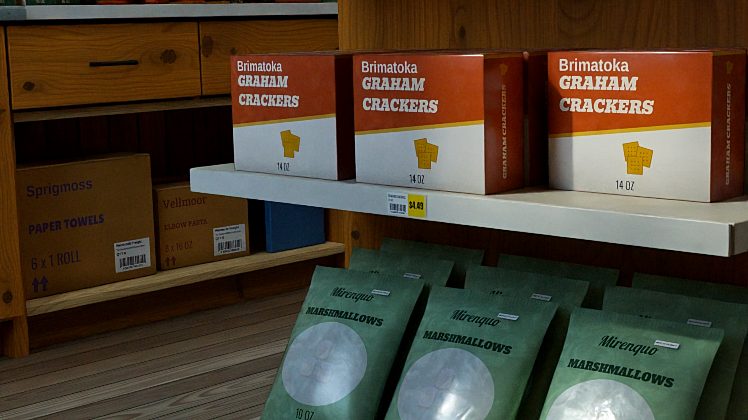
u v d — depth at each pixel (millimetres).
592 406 1345
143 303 2952
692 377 1312
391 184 1442
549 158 1377
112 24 2745
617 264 1556
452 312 1547
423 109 1392
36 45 2618
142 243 2966
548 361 1492
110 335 2852
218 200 3133
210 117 3475
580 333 1421
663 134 1273
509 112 1362
